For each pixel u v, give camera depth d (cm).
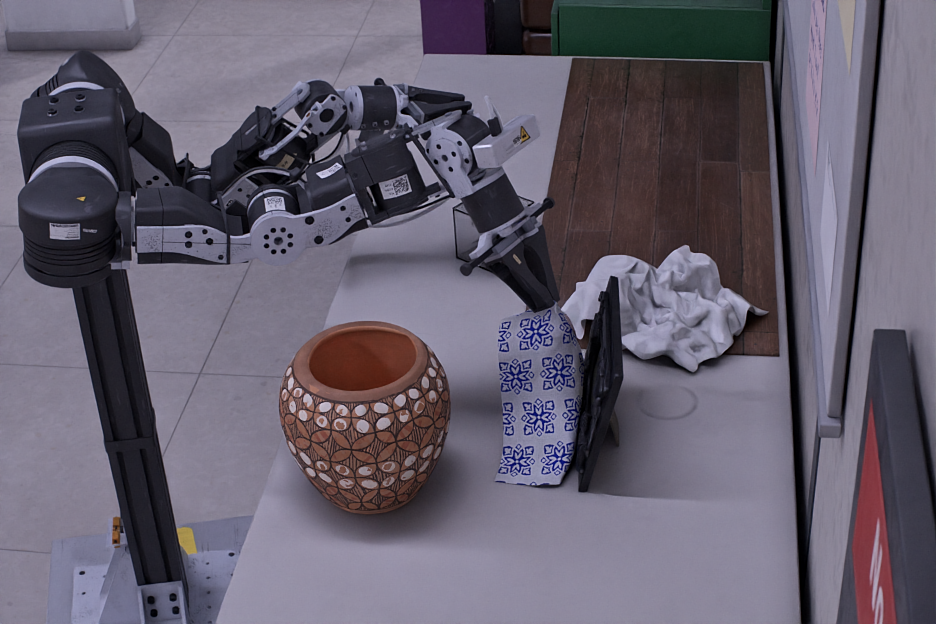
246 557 165.4
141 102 462.1
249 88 466.0
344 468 162.2
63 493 313.9
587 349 183.1
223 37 498.6
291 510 171.4
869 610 90.1
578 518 168.4
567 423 174.7
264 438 326.4
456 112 168.8
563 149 236.7
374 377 176.8
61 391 343.1
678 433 179.6
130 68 482.8
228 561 224.0
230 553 225.6
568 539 165.7
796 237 201.7
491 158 162.8
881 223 112.2
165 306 369.6
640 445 178.2
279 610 158.6
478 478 174.6
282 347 353.5
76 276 163.9
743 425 180.3
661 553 163.2
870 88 116.5
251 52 487.7
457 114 168.0
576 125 243.0
